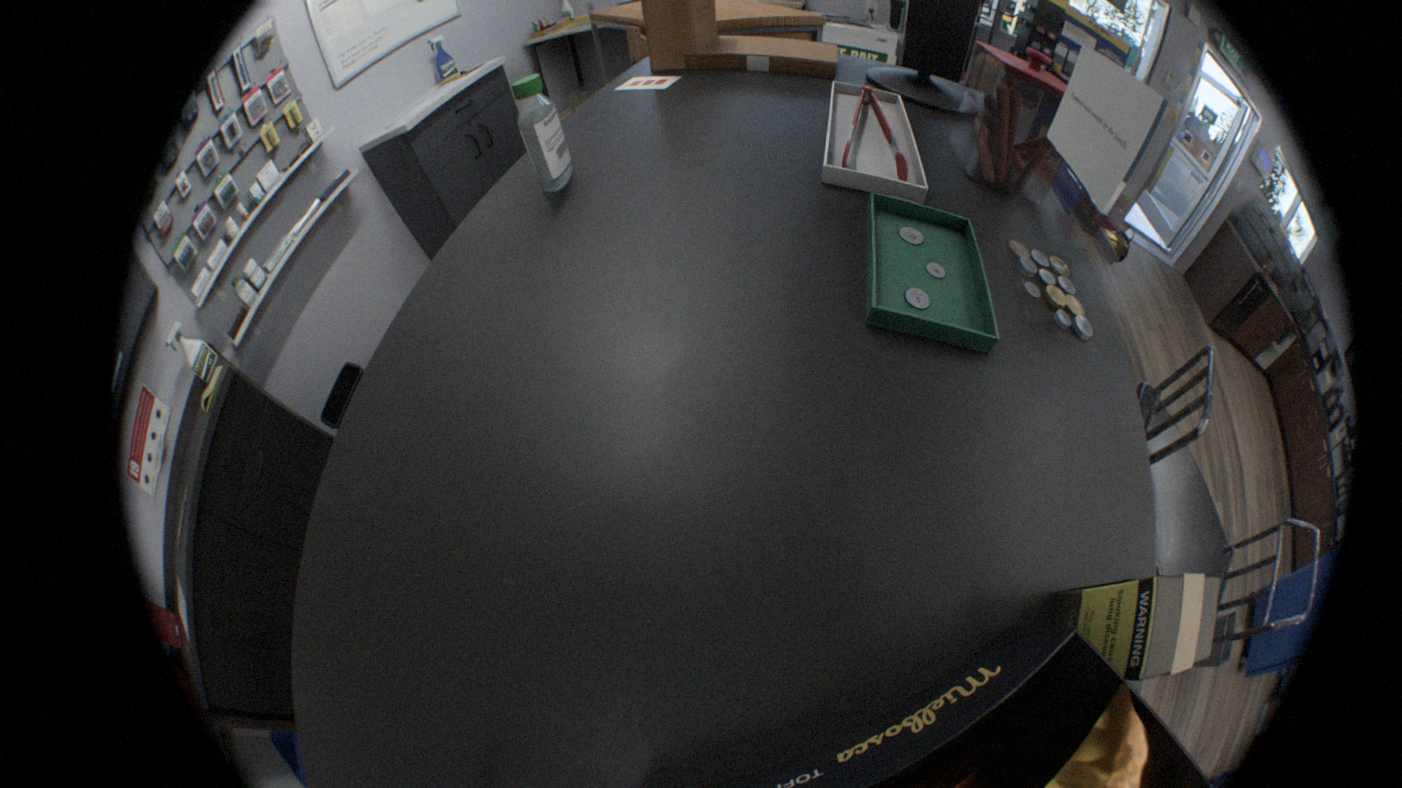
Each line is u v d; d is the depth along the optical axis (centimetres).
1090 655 10.6
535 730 15.6
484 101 115.8
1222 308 131.4
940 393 25.0
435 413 25.0
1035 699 12.7
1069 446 22.8
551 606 19.4
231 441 41.2
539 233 33.6
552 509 22.0
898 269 29.8
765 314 28.1
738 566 20.6
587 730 16.0
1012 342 27.0
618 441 24.0
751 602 19.7
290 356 83.4
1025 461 22.6
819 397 25.1
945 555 20.3
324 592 17.6
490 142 131.4
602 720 16.4
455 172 119.1
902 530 21.1
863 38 127.4
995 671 13.7
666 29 48.6
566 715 16.3
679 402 25.1
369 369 27.3
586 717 16.4
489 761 14.0
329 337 103.8
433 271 32.6
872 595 19.5
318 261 88.1
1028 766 9.8
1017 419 24.0
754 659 18.2
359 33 48.8
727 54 51.7
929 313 27.8
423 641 17.4
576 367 26.4
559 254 31.9
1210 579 8.8
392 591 18.7
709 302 28.7
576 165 39.4
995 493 21.7
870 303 26.6
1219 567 58.2
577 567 20.5
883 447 23.5
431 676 16.3
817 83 51.2
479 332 28.3
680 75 53.8
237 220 38.5
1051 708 13.1
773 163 37.6
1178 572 64.5
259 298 55.9
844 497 22.2
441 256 33.6
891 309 25.8
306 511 73.0
